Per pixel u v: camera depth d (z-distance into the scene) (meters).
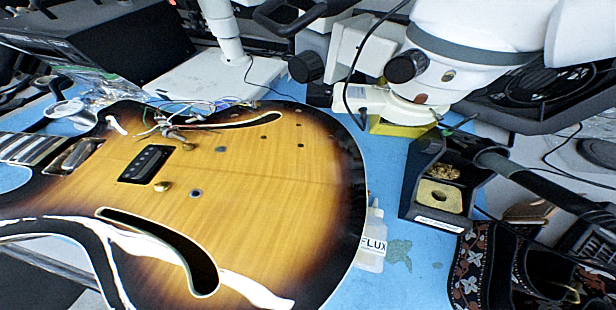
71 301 0.731
